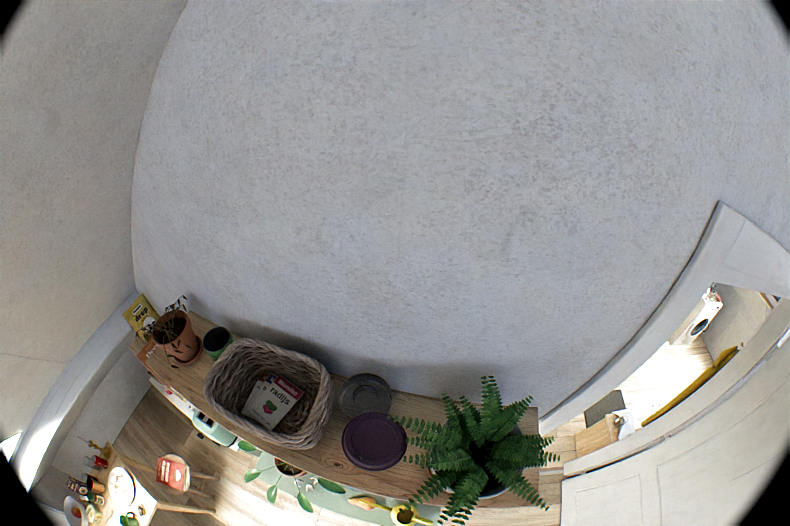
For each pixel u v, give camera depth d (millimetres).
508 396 352
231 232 284
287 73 163
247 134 202
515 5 103
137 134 229
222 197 255
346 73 157
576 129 139
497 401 248
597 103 123
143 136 234
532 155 159
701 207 120
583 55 108
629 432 936
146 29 106
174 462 729
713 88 63
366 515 623
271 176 222
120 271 473
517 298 233
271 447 289
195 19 134
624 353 230
